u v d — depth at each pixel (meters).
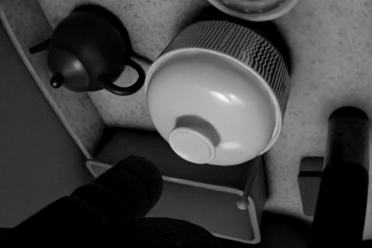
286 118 0.334
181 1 0.284
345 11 0.219
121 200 0.074
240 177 0.348
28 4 0.345
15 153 0.363
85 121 0.461
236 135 0.229
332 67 0.264
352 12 0.216
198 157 0.242
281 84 0.232
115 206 0.071
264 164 0.407
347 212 0.205
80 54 0.302
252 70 0.210
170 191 0.521
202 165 0.379
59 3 0.348
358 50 0.238
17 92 0.361
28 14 0.348
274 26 0.263
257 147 0.238
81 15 0.310
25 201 0.378
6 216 0.347
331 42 0.247
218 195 0.485
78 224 0.059
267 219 0.487
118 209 0.071
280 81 0.231
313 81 0.285
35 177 0.394
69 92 0.428
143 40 0.340
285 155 0.377
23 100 0.370
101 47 0.308
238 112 0.215
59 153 0.432
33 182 0.391
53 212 0.059
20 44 0.345
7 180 0.352
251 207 0.344
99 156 0.448
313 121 0.320
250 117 0.216
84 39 0.301
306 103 0.308
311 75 0.281
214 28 0.234
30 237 0.050
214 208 0.471
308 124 0.326
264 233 0.465
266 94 0.219
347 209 0.207
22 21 0.342
